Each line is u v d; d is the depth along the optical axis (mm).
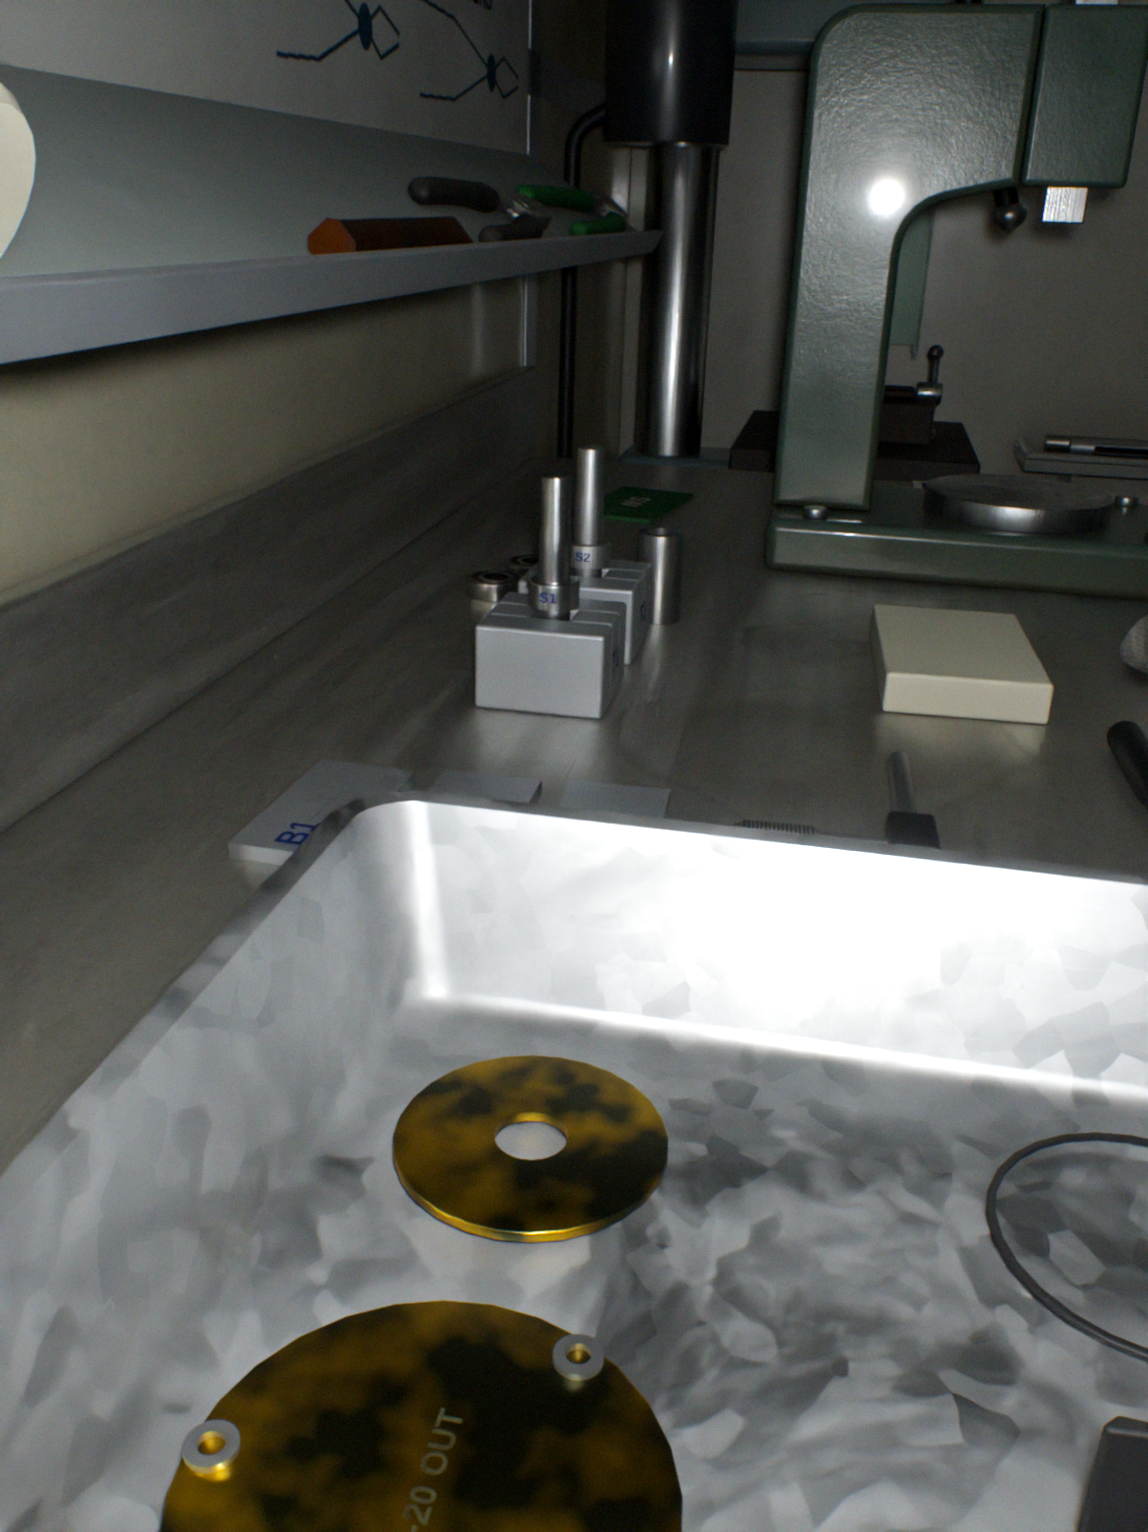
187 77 553
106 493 554
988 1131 342
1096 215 1560
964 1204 316
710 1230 305
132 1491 239
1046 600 826
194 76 559
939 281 1619
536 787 521
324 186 562
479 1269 292
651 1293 287
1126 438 1643
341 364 791
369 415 846
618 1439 245
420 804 376
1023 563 832
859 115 795
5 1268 218
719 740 590
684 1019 373
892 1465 250
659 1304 284
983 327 1628
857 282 829
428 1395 253
